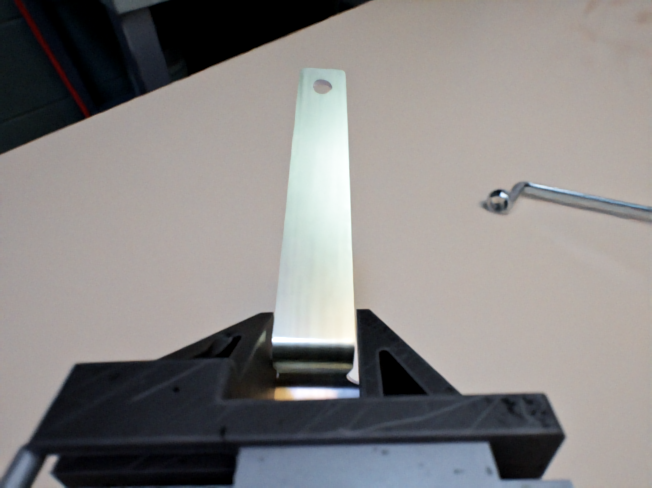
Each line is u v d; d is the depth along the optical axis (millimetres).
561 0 764
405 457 63
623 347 356
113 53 1314
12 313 362
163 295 376
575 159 500
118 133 509
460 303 378
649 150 514
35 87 1225
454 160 494
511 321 368
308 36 663
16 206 435
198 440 64
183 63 1174
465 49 650
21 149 488
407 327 363
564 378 339
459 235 426
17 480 66
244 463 64
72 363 336
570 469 299
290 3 1653
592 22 714
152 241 412
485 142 515
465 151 504
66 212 432
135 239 413
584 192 467
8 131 1248
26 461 68
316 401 69
